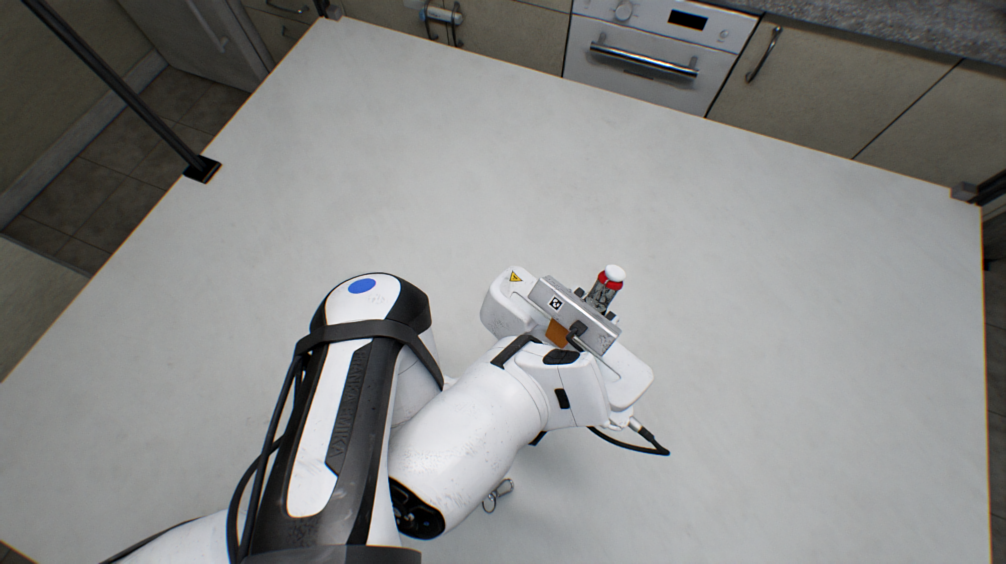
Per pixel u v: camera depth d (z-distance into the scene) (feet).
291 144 3.324
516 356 1.269
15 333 3.999
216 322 2.744
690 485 2.320
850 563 2.165
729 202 3.042
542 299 1.352
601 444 2.411
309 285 2.838
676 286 2.790
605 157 3.221
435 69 3.625
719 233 2.942
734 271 2.825
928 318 2.674
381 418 0.887
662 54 3.865
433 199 3.095
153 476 2.385
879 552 2.182
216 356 2.654
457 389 1.190
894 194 3.045
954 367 2.550
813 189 3.074
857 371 2.550
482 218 3.023
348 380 0.933
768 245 2.899
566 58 4.285
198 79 7.003
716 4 3.363
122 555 1.237
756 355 2.599
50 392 2.582
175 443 2.453
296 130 3.380
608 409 1.226
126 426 2.495
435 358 1.280
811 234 2.927
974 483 2.301
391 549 0.746
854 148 3.968
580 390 1.191
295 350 1.087
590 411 1.208
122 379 2.607
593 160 3.211
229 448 2.437
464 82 3.558
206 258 2.933
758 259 2.858
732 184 3.103
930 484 2.302
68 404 2.552
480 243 2.943
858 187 3.074
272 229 3.017
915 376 2.532
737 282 2.794
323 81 3.591
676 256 2.877
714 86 3.932
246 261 2.918
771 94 3.838
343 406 0.880
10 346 3.998
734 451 2.385
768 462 2.359
